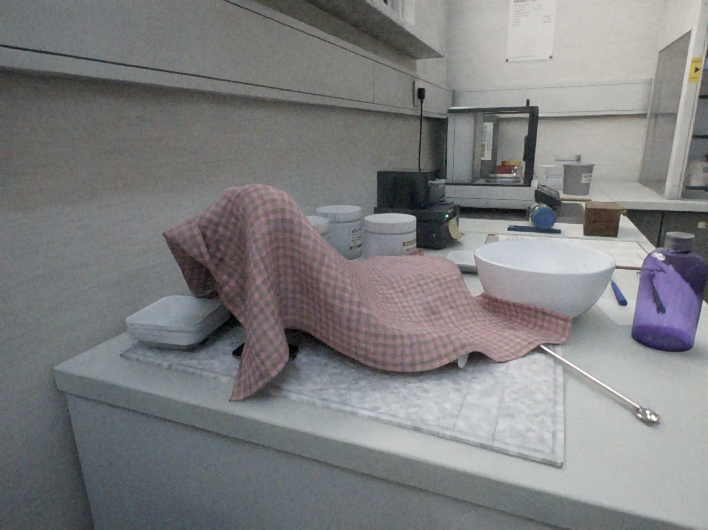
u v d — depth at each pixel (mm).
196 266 505
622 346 530
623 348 525
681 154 1558
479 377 460
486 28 2253
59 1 456
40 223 501
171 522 512
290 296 477
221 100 761
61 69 464
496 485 334
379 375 467
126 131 594
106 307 589
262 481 438
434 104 1989
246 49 740
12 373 488
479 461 349
